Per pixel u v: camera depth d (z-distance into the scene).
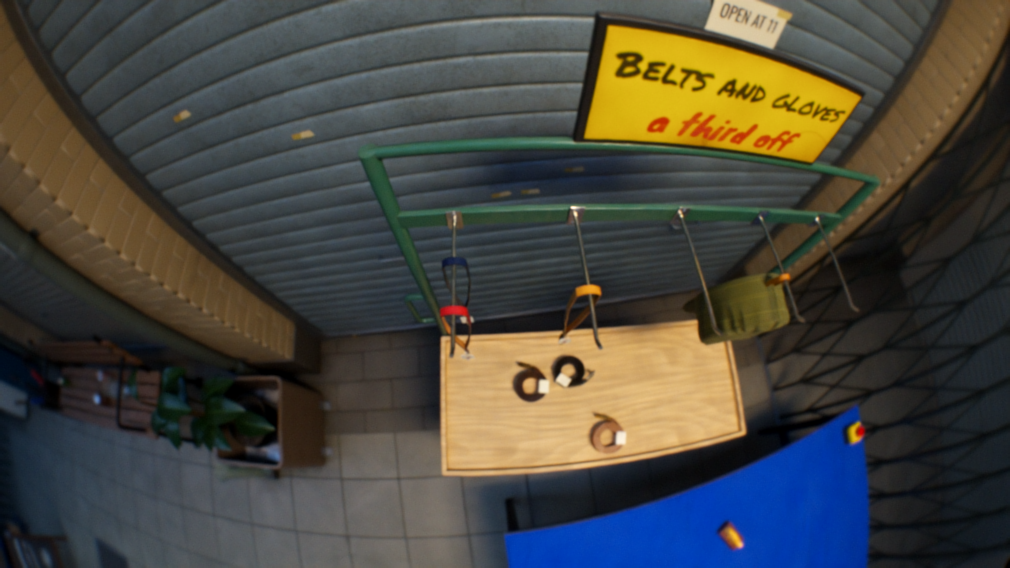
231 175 0.712
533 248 1.252
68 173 0.375
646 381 0.963
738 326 0.513
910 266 0.717
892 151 0.638
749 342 1.768
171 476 1.400
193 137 0.578
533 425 0.921
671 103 0.328
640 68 0.292
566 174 0.917
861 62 0.499
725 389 0.936
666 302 1.896
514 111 0.712
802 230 1.196
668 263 1.526
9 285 0.673
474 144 0.391
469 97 0.665
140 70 0.383
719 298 0.555
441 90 0.643
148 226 0.684
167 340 0.935
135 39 0.324
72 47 0.235
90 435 1.398
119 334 1.489
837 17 0.415
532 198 1.005
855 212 0.878
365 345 1.816
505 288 1.531
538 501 1.471
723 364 0.971
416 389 1.717
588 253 1.339
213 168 0.675
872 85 0.557
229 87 0.510
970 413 0.809
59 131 0.321
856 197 0.452
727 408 0.909
